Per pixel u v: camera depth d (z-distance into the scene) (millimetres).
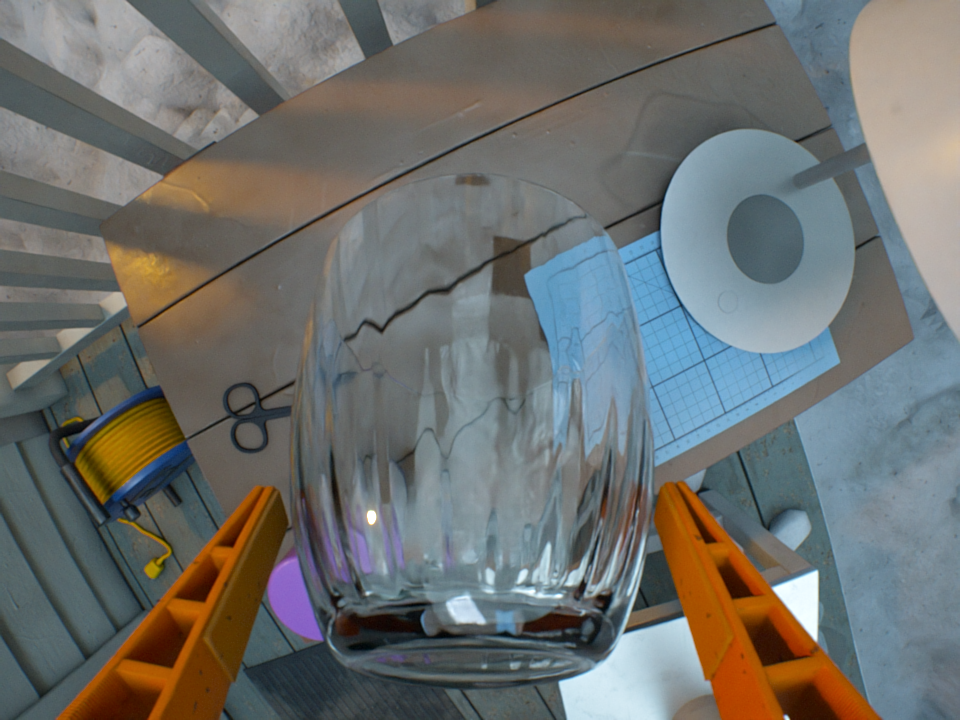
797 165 397
